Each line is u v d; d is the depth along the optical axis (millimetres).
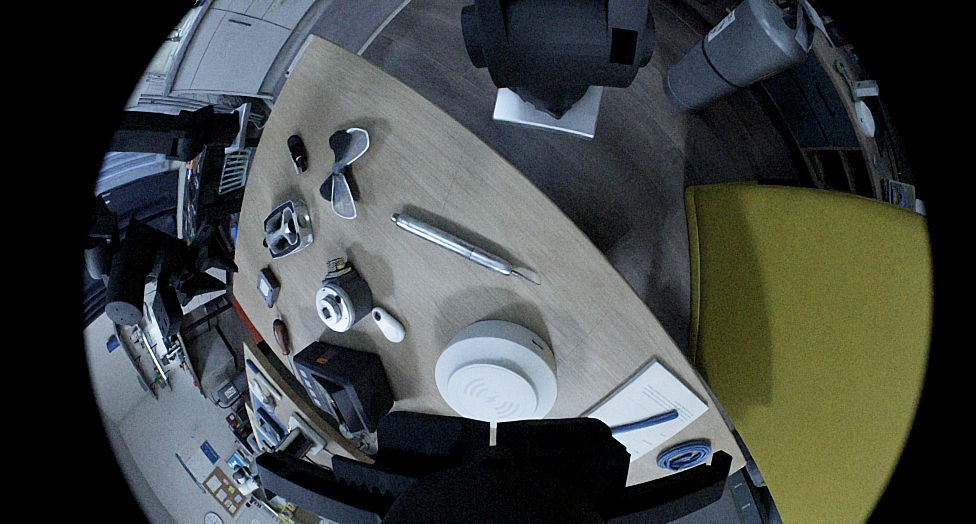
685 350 1015
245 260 311
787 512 180
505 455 51
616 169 804
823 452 153
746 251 493
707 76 394
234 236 1197
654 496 57
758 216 407
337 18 598
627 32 56
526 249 230
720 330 698
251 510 1104
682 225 828
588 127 169
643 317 235
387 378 328
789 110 367
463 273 249
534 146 824
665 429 279
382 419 68
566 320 250
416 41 685
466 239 235
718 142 664
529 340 237
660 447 304
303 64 171
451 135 200
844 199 130
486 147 201
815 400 229
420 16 623
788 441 290
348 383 247
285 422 446
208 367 1528
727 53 260
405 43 690
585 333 252
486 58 69
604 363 261
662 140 724
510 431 96
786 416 323
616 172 809
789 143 532
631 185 815
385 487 52
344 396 249
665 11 454
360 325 300
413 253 249
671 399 258
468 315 265
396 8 597
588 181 840
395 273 262
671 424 274
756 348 489
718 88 406
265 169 237
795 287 318
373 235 249
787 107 366
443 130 199
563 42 60
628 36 57
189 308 979
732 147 653
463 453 72
